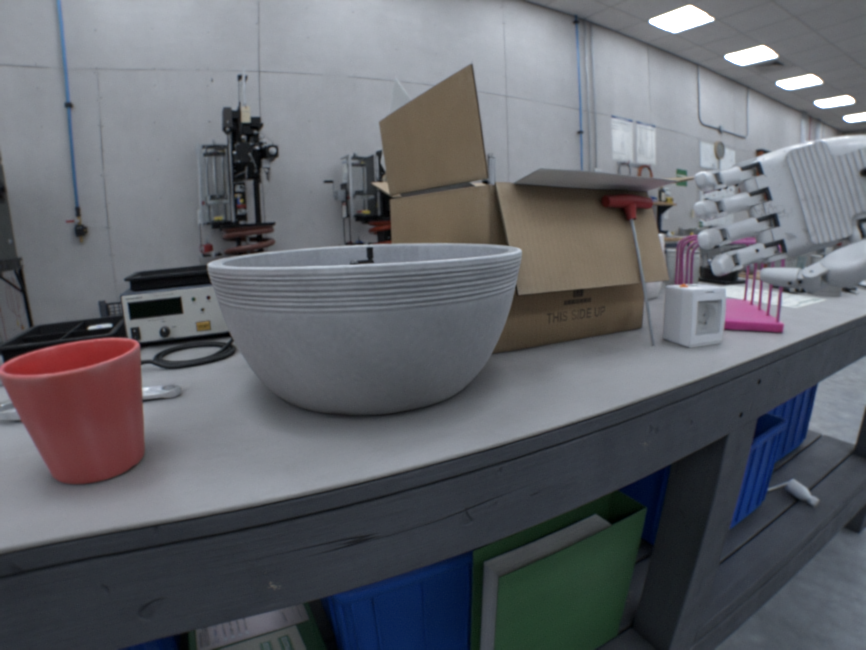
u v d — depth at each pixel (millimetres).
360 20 3622
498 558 599
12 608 231
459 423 411
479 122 548
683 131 5948
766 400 611
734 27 4545
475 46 4187
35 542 229
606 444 442
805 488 1061
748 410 586
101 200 2993
